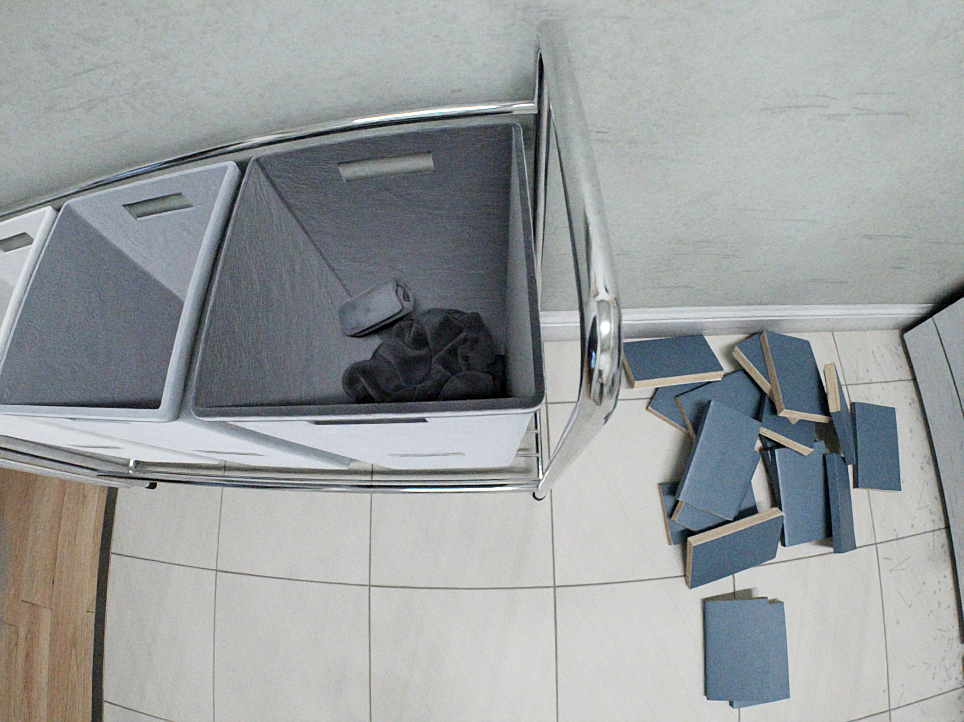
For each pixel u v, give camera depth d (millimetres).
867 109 350
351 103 381
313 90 363
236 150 380
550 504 790
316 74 347
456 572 759
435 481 734
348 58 335
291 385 435
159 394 549
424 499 809
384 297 533
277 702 687
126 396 490
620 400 848
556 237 593
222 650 724
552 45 249
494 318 676
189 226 453
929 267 613
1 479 881
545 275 686
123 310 489
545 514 784
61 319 396
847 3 257
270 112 380
